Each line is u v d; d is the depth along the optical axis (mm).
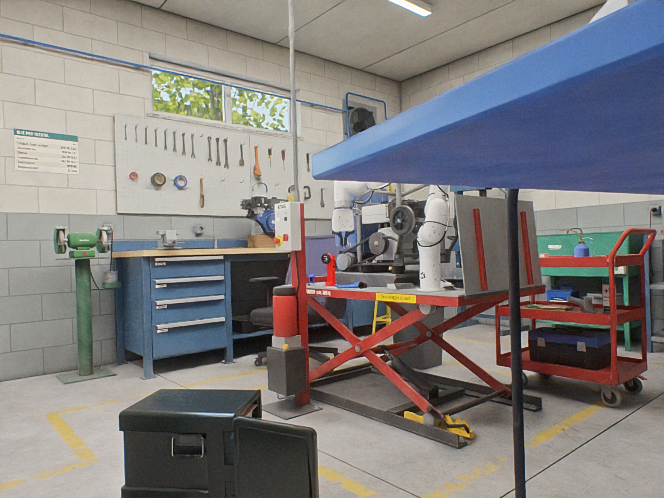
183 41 4346
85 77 3820
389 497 1654
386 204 2655
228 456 1455
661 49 89
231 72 4651
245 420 1396
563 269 4167
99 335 3851
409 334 3468
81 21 3808
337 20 4508
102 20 3909
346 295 2535
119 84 3984
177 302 3503
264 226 4355
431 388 2578
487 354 3835
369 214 2753
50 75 3663
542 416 2397
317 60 5337
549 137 156
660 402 2554
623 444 2033
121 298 3891
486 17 4538
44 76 3637
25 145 3548
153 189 4127
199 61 4441
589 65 101
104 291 3881
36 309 3577
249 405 1600
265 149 4857
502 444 2071
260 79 4859
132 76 4053
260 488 1374
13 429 2441
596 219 4435
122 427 1500
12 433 2384
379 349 2832
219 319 3713
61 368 3675
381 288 2488
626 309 2801
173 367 3713
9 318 3469
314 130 5292
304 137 5202
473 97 132
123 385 3228
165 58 4277
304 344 2671
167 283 3492
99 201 3869
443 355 3847
